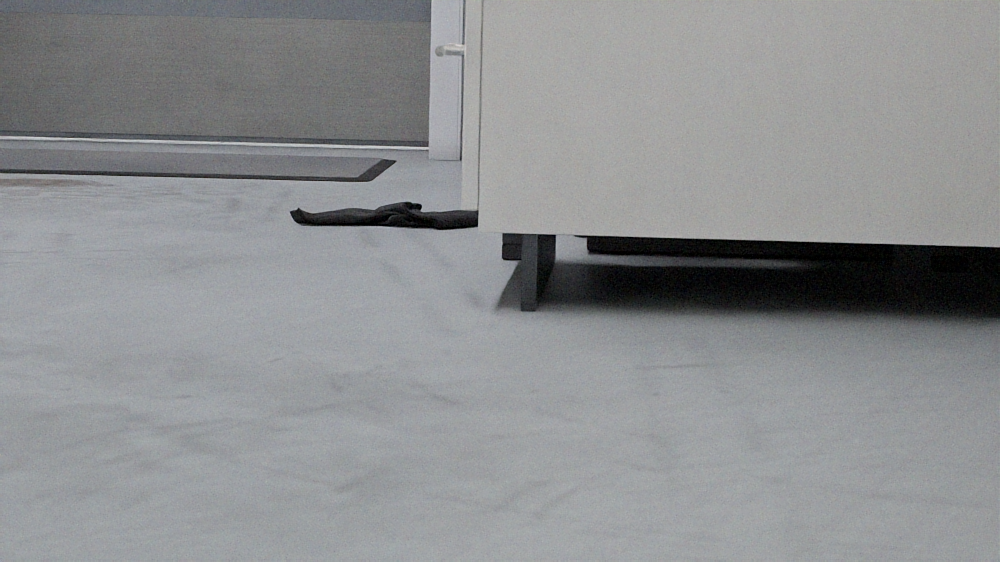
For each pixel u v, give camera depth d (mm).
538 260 2624
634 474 1738
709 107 2567
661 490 1684
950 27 2541
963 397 2105
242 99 5127
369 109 5111
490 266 3019
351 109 5113
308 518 1571
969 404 2069
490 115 2583
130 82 5139
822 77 2556
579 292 2778
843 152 2562
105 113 5149
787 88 2559
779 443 1870
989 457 1831
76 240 3216
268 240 3268
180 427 1882
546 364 2239
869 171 2562
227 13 5111
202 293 2696
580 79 2573
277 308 2585
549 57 2573
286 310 2571
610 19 2564
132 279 2809
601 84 2572
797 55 2555
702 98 2566
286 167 4489
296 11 5101
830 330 2508
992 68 2543
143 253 3079
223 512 1583
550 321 2530
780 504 1646
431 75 4834
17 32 5144
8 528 1524
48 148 4951
